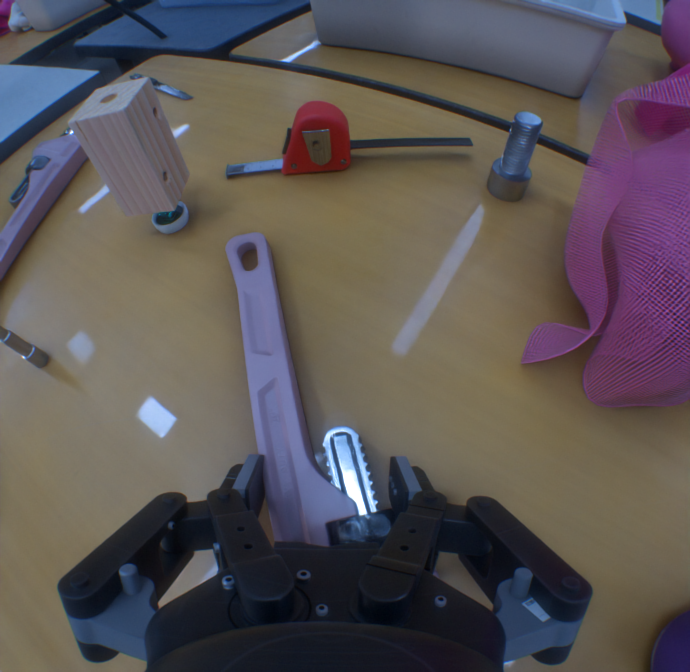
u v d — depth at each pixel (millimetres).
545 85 343
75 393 211
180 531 118
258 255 230
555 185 274
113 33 561
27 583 157
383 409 199
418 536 100
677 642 114
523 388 199
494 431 189
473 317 221
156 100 197
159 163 211
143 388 211
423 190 273
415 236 252
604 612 141
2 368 222
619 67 397
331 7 362
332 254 248
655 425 182
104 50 541
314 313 228
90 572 79
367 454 188
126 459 191
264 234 260
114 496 182
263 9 522
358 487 163
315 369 211
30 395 212
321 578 89
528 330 215
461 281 233
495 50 335
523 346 211
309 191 278
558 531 163
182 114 353
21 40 705
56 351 226
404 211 264
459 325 219
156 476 187
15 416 205
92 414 204
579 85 324
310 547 104
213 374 213
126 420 202
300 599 80
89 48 556
